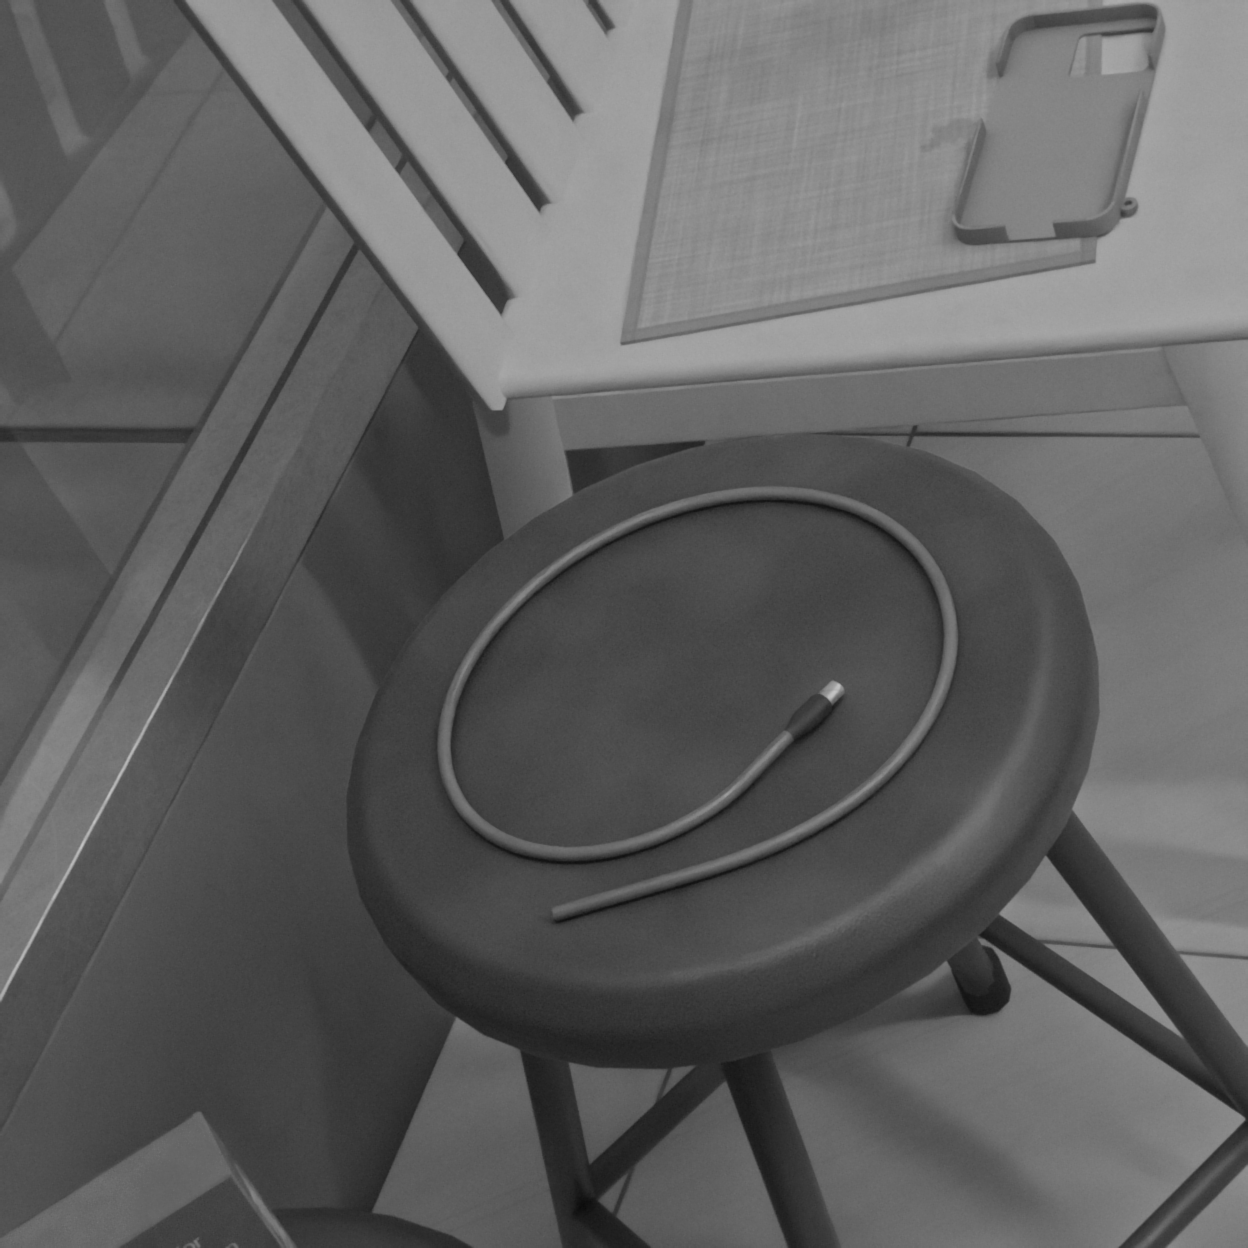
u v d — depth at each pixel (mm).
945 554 1343
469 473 1924
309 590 1770
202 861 1686
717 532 1395
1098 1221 1692
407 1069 1882
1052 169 1577
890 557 1351
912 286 1555
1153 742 1903
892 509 1372
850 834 1255
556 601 1399
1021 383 1526
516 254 1649
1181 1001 1449
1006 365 1519
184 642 1673
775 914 1240
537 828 1310
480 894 1298
